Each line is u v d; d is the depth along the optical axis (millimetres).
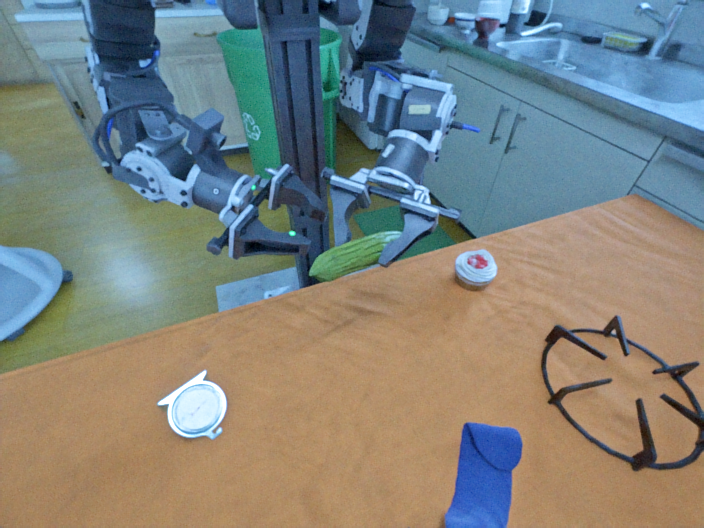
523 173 1327
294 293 561
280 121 475
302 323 518
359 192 390
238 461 381
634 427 419
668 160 883
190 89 2069
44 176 2176
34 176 2173
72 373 451
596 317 542
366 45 495
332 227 1875
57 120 2805
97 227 1821
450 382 456
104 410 417
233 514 346
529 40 1473
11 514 341
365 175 414
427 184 1996
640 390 454
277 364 468
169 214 1921
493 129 1357
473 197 1641
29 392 431
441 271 607
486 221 1597
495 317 536
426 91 398
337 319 525
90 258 1650
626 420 425
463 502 356
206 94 2118
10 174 2183
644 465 371
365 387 447
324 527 341
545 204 1268
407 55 1857
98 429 401
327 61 1672
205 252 1702
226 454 386
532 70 1153
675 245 678
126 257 1661
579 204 1143
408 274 600
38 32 1654
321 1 468
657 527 348
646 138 916
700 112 882
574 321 535
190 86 2059
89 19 391
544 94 1161
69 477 366
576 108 1072
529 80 1201
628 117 921
